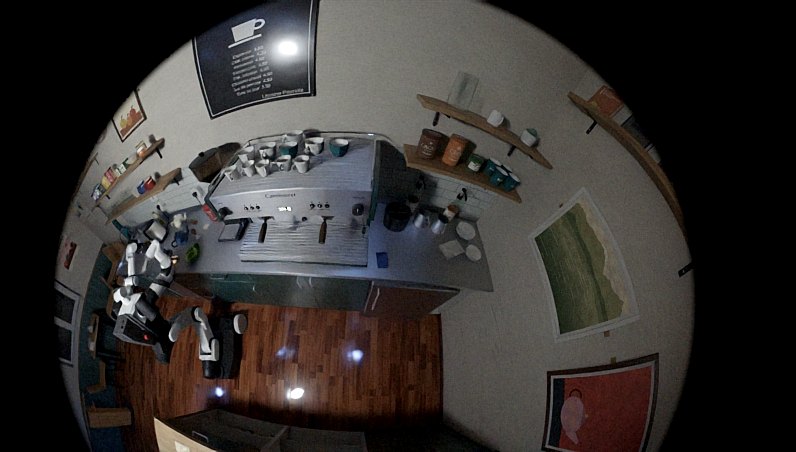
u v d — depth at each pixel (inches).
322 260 35.85
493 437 34.17
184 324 37.58
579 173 14.26
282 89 16.04
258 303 63.97
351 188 22.40
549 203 23.63
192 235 37.59
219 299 60.51
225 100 13.58
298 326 68.92
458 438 44.60
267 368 62.18
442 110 16.86
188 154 21.51
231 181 21.12
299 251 34.77
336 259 35.51
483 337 46.99
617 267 11.18
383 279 40.54
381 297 49.27
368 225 38.83
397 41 8.82
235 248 38.12
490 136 24.30
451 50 8.81
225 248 37.76
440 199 44.59
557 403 20.00
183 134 15.61
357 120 25.24
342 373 65.80
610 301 12.81
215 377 48.73
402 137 28.79
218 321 57.33
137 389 40.73
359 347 69.62
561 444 15.54
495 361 40.66
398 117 24.38
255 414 55.59
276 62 10.06
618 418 6.83
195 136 18.09
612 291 12.42
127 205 17.87
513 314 36.28
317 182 22.13
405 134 28.03
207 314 63.95
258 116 20.46
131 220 28.77
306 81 15.60
